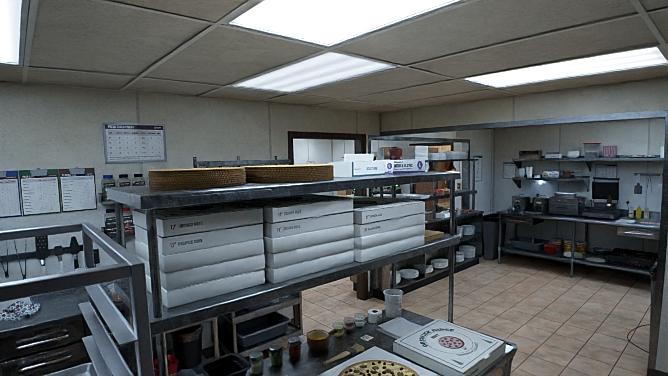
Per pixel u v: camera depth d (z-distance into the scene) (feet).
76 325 7.361
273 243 4.068
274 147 12.531
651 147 16.997
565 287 16.634
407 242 5.518
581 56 6.965
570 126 19.564
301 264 4.351
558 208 18.661
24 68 6.742
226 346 10.730
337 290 17.130
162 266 3.424
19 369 6.630
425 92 10.885
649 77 8.875
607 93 9.781
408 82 9.409
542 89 10.565
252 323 11.937
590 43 6.162
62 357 7.096
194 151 10.754
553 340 11.872
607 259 16.886
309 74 8.353
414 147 17.141
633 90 9.337
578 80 9.303
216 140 11.177
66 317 7.172
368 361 5.391
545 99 10.980
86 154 8.963
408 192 27.987
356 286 16.921
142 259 4.004
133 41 5.705
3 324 6.780
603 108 9.882
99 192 9.200
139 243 4.000
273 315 12.203
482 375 5.089
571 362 10.528
